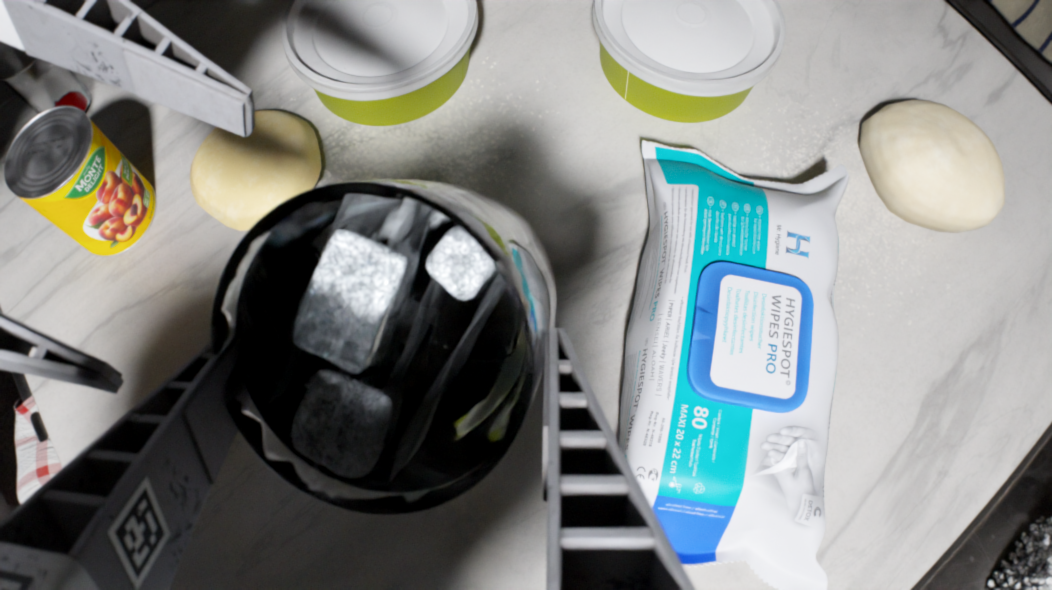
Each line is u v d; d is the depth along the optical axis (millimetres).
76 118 411
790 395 368
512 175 507
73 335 462
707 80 465
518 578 411
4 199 503
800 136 524
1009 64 562
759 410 371
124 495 110
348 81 478
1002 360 460
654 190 448
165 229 492
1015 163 522
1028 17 1295
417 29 490
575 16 563
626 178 507
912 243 492
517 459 437
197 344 461
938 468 433
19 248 487
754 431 368
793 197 436
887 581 407
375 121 515
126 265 481
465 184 505
